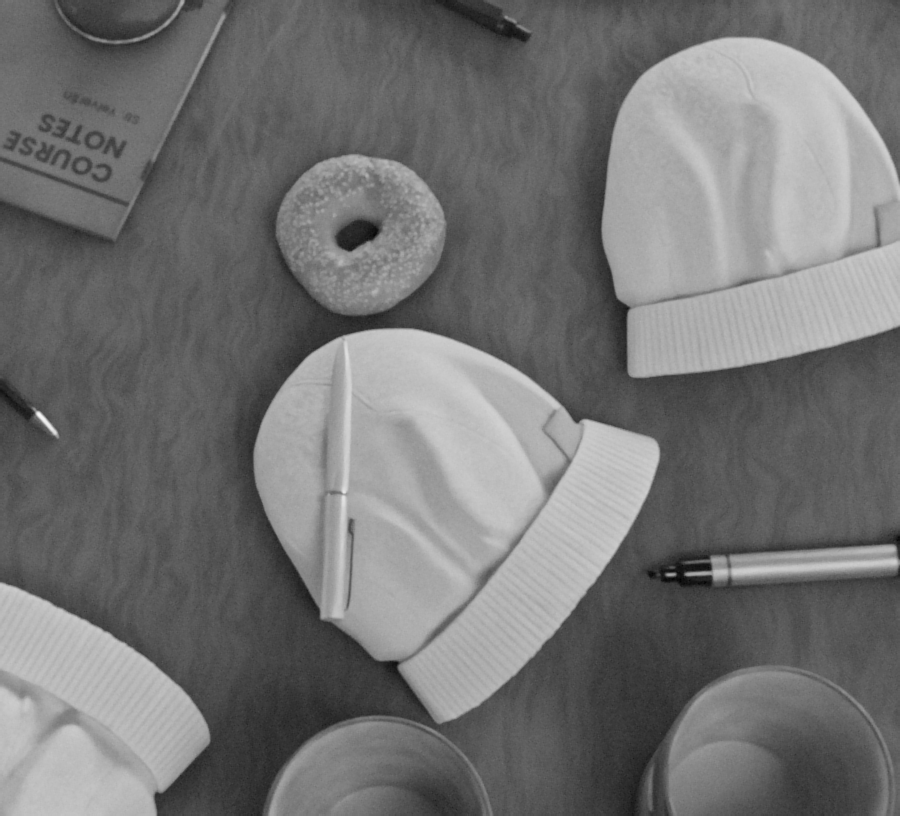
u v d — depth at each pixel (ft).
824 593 3.016
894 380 3.141
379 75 3.347
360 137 3.304
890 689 2.962
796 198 3.016
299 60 3.358
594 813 2.898
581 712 2.952
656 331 3.040
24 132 3.289
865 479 3.082
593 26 3.379
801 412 3.122
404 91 3.335
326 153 3.294
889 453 3.097
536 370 3.151
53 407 3.132
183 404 3.133
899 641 2.988
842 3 3.392
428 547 2.826
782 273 3.037
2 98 3.312
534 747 2.933
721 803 2.886
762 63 3.113
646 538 3.049
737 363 2.997
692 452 3.099
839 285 3.014
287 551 2.930
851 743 2.628
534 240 3.234
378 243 3.149
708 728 2.819
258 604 3.014
